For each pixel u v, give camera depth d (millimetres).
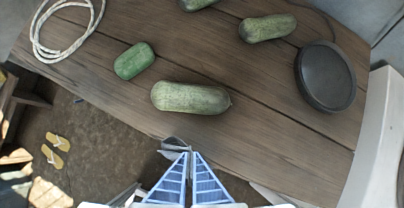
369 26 359
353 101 332
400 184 300
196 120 335
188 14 371
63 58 343
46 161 1080
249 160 327
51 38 354
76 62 345
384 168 321
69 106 1155
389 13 288
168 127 331
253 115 341
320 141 337
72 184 1066
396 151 329
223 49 360
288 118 343
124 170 1105
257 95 347
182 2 334
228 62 355
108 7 370
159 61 351
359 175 357
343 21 402
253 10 380
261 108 343
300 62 341
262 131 336
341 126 344
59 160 1076
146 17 367
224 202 81
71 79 339
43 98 1155
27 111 1131
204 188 99
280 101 347
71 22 370
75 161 1095
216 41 362
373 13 319
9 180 865
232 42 363
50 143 1104
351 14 366
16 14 536
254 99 350
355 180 362
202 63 353
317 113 346
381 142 332
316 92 337
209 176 109
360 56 378
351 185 368
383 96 366
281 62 361
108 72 344
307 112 346
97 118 1151
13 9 510
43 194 1035
